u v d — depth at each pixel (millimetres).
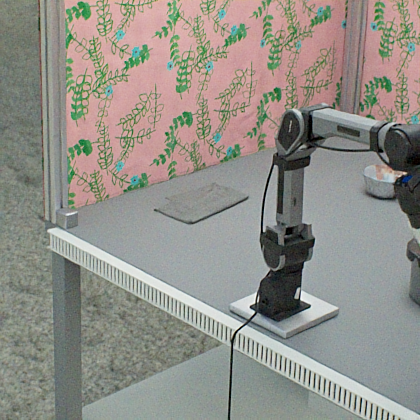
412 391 2226
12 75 6580
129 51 2916
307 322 2424
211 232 2846
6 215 4861
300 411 3174
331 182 3158
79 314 2980
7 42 7174
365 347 2370
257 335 2407
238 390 3260
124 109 2965
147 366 3820
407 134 2043
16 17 7711
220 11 3085
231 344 2396
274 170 3224
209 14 3065
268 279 2419
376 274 2668
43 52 2719
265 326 2423
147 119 3029
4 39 7232
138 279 2621
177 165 3158
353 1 3410
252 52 3213
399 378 2267
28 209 4923
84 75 2840
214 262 2698
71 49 2792
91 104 2880
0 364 3804
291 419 3138
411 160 2080
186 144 3150
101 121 2918
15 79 6516
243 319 2459
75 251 2774
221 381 3299
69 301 2943
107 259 2702
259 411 3168
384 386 2239
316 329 2430
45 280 4346
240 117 3267
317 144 2232
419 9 3300
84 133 2897
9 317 4086
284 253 2390
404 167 2053
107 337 3981
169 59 3011
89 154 2925
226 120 3226
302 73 3386
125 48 2905
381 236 2855
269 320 2426
